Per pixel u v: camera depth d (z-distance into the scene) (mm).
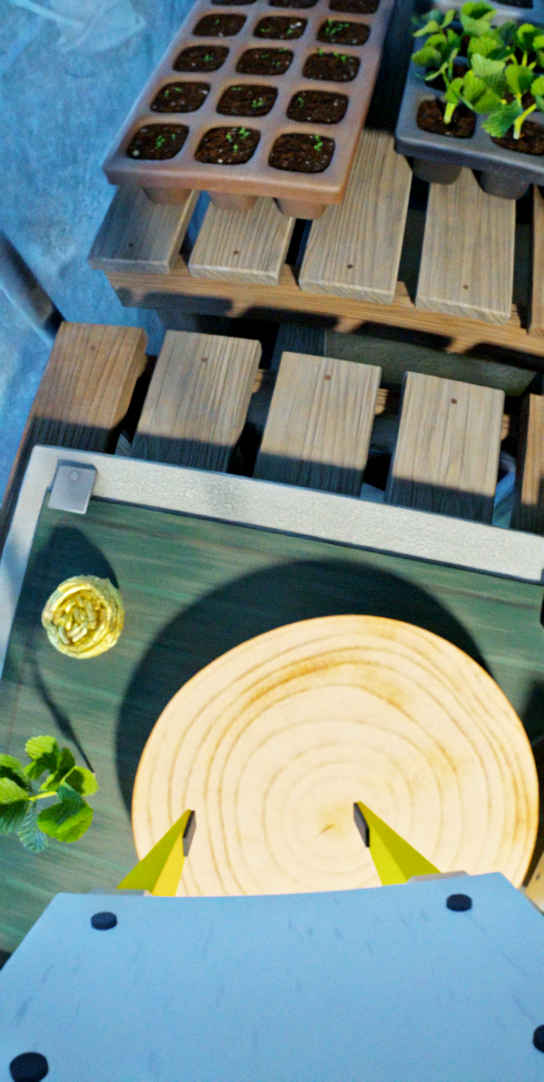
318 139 390
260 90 411
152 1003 85
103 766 355
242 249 447
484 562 362
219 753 322
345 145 388
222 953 102
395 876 163
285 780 316
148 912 118
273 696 325
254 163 391
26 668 370
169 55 426
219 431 419
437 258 432
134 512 382
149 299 523
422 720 316
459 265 429
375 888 126
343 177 382
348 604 361
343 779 314
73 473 389
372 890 126
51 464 398
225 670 329
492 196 440
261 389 443
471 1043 70
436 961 94
